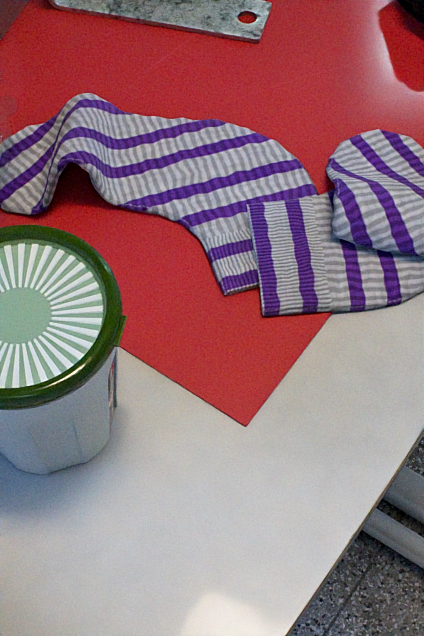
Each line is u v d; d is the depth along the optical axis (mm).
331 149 603
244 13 663
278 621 458
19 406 406
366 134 602
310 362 529
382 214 543
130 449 503
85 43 651
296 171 587
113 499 489
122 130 602
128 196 578
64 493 491
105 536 479
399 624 1166
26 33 657
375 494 490
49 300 435
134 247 565
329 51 647
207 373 523
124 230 571
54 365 417
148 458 500
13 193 579
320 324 539
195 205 574
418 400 517
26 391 403
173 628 456
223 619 458
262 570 470
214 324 539
